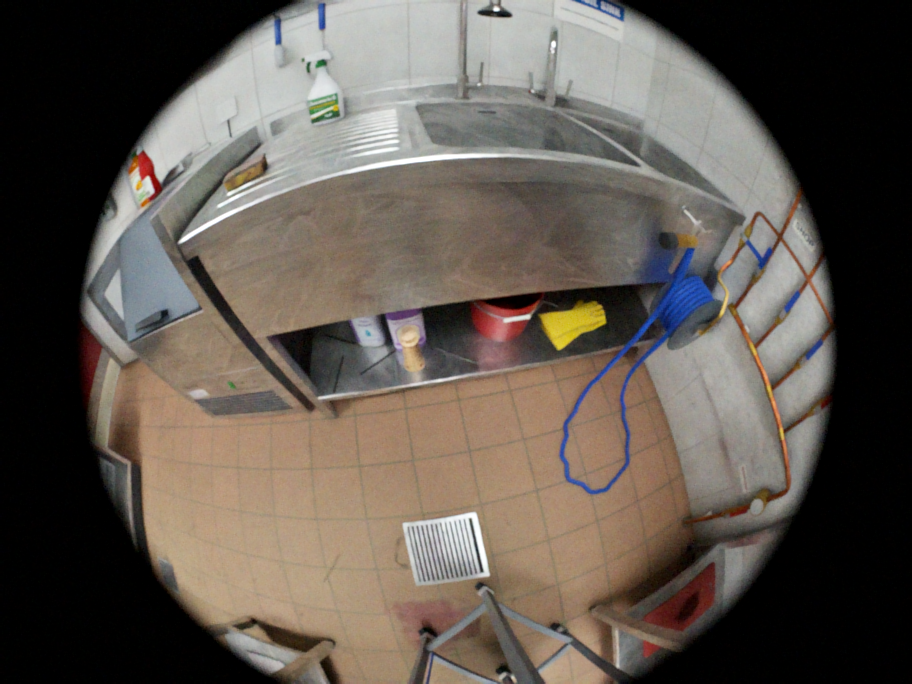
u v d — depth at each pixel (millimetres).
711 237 533
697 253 589
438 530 855
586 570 738
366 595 693
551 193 423
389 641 576
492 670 492
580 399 1060
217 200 362
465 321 1064
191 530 665
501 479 957
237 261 390
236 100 417
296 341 952
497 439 1037
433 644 470
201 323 486
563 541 816
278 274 447
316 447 997
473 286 587
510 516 882
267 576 659
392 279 529
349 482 935
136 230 320
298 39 323
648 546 748
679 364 955
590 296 1145
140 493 636
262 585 626
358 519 861
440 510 896
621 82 579
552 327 1035
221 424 1002
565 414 1084
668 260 604
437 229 456
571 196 431
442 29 433
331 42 387
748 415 546
